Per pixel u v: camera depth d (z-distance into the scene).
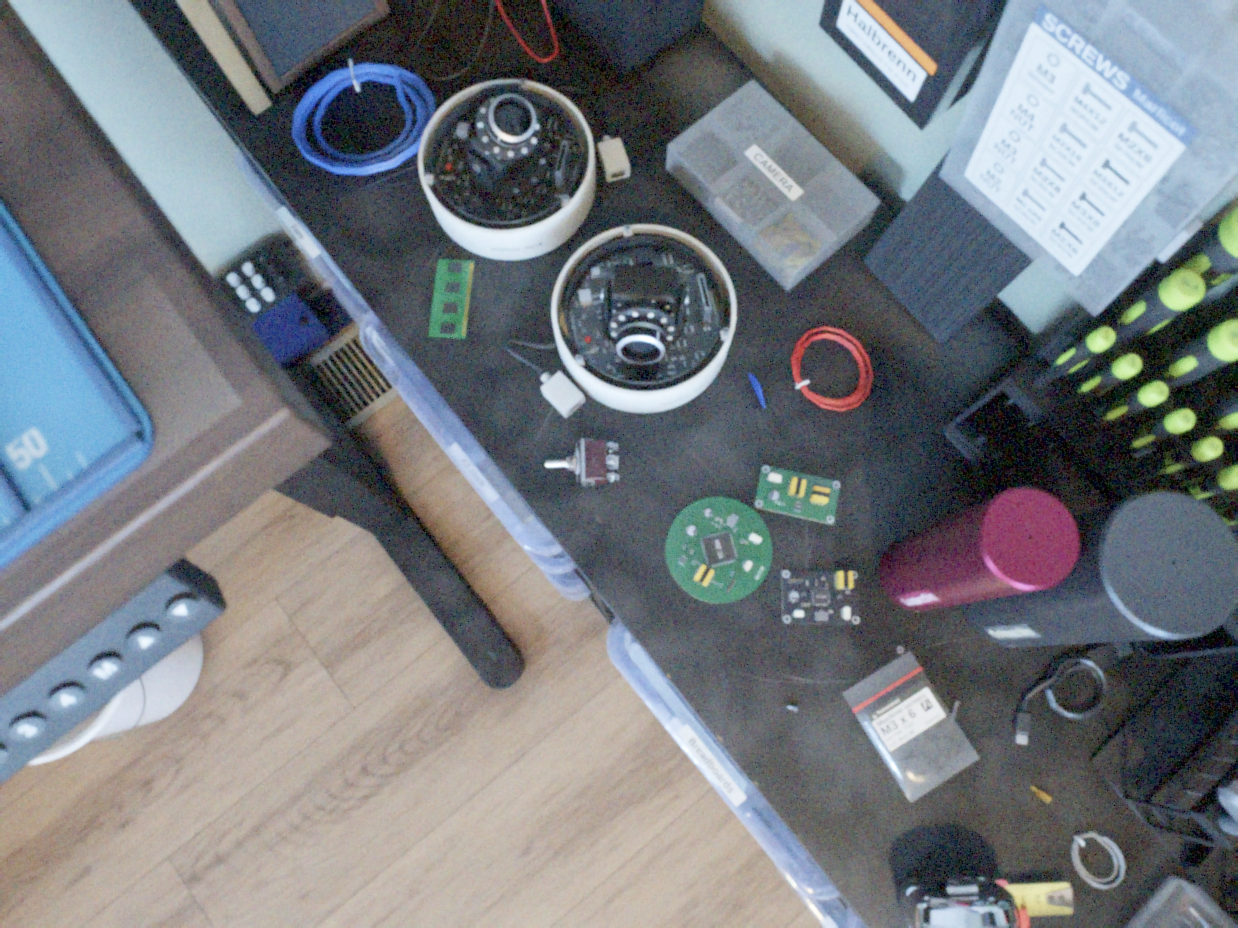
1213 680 0.635
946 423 0.683
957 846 0.612
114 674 0.280
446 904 1.305
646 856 1.321
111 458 0.224
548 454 0.677
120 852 1.321
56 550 0.224
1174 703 0.631
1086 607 0.479
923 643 0.645
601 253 0.673
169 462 0.229
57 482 0.226
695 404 0.687
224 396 0.234
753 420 0.684
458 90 0.751
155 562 0.250
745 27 0.757
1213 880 0.603
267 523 1.438
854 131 0.728
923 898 0.560
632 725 1.365
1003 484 0.654
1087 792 0.620
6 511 0.224
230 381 0.234
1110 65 0.378
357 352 1.503
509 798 1.340
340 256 0.716
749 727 0.631
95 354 0.234
